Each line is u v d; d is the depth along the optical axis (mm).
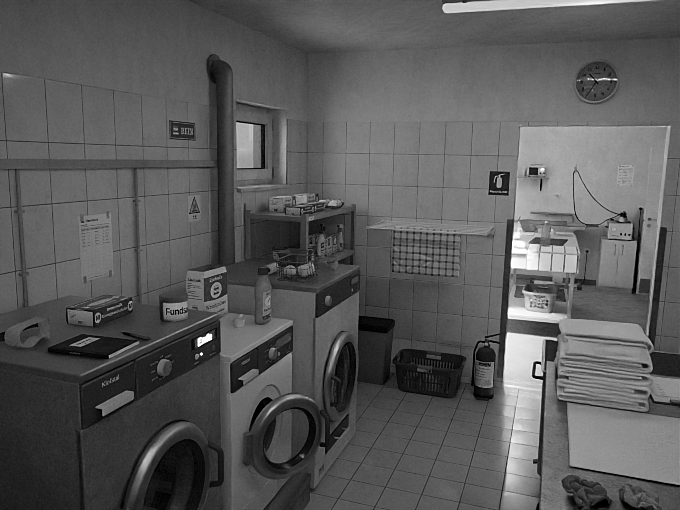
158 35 3091
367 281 5032
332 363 3262
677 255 4220
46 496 1712
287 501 2884
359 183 4930
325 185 5033
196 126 3473
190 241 3502
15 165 2298
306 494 3099
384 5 3337
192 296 2818
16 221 2351
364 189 4923
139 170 3025
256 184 4502
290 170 4749
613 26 3742
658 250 4255
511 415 4272
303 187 5020
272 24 3870
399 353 4812
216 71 3547
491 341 4514
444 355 4834
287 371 2927
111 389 1721
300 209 3993
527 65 4370
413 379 4601
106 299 2193
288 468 2658
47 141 2466
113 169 2846
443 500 3188
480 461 3610
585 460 1827
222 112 3570
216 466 2337
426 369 4796
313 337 3103
